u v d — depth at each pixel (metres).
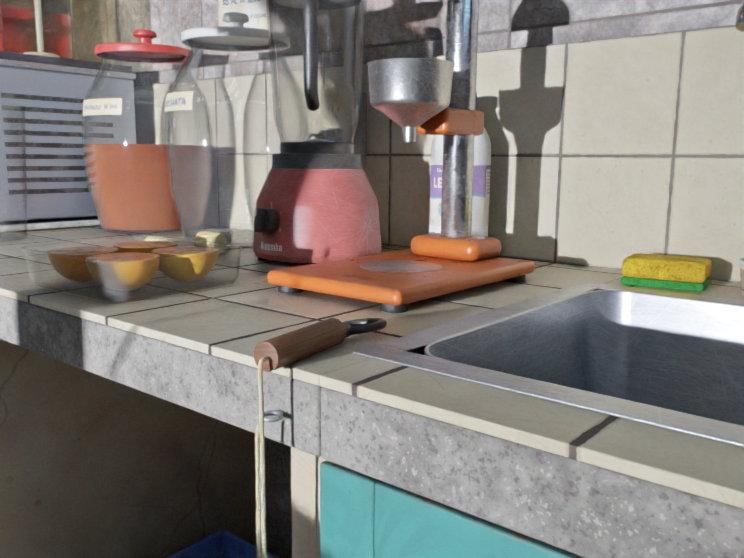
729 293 0.798
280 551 1.517
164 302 0.721
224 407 0.557
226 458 1.445
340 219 0.944
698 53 0.865
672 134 0.895
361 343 0.569
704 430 0.388
